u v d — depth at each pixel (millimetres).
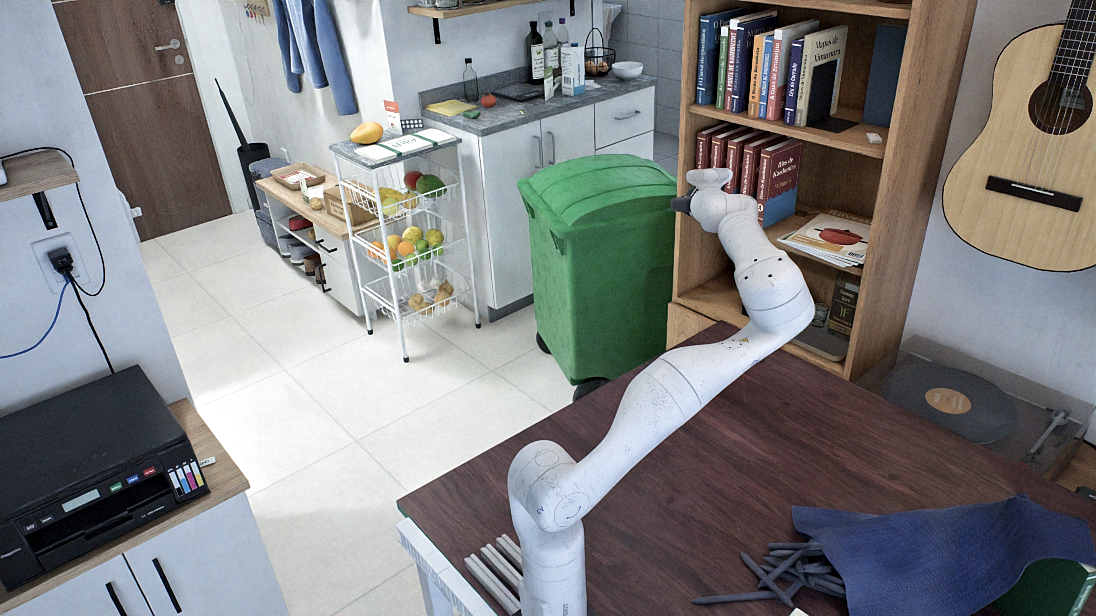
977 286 1830
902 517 1238
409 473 2518
